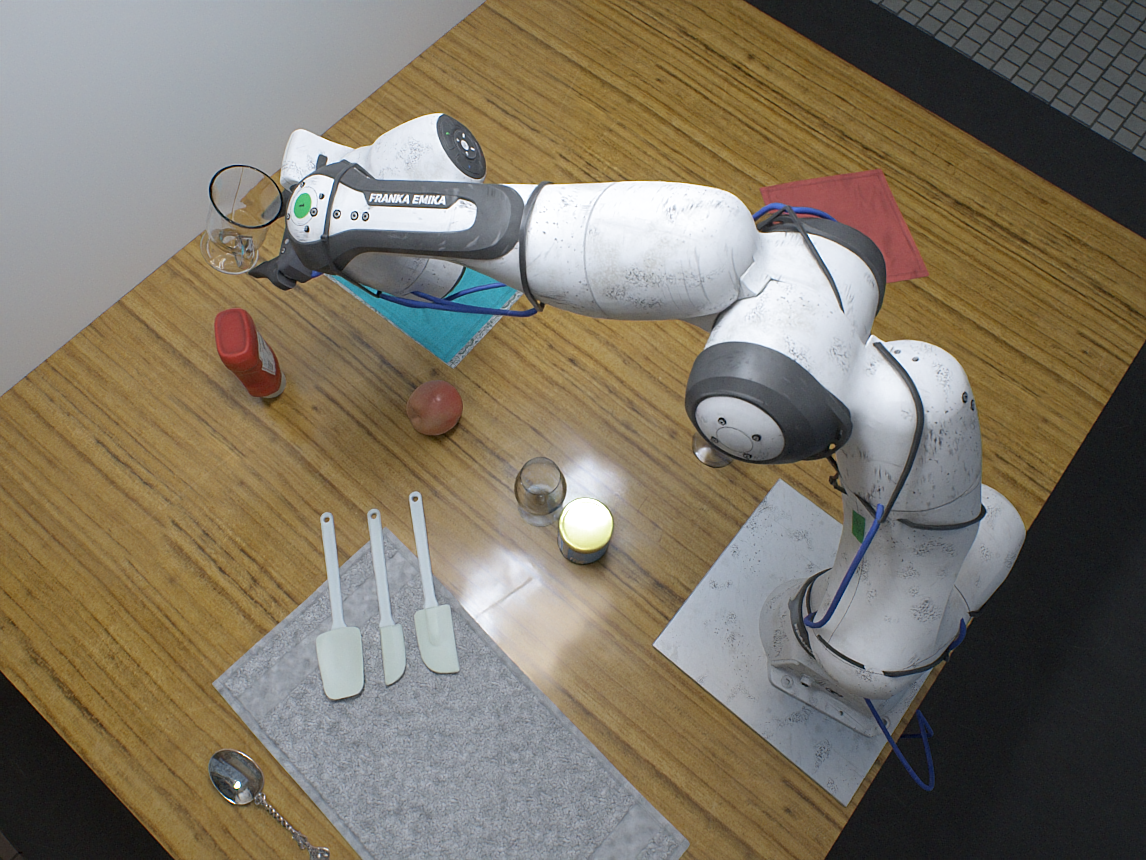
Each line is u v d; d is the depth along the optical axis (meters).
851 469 0.633
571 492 1.169
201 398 1.207
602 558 1.134
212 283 1.281
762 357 0.548
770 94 1.463
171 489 1.153
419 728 1.039
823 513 1.159
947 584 0.683
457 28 1.501
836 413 0.557
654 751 1.041
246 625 1.085
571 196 0.625
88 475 1.157
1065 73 2.537
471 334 1.258
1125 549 1.952
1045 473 1.202
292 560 1.120
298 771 1.016
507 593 1.111
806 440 0.560
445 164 0.758
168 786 1.009
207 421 1.193
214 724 1.037
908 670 0.719
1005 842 1.703
